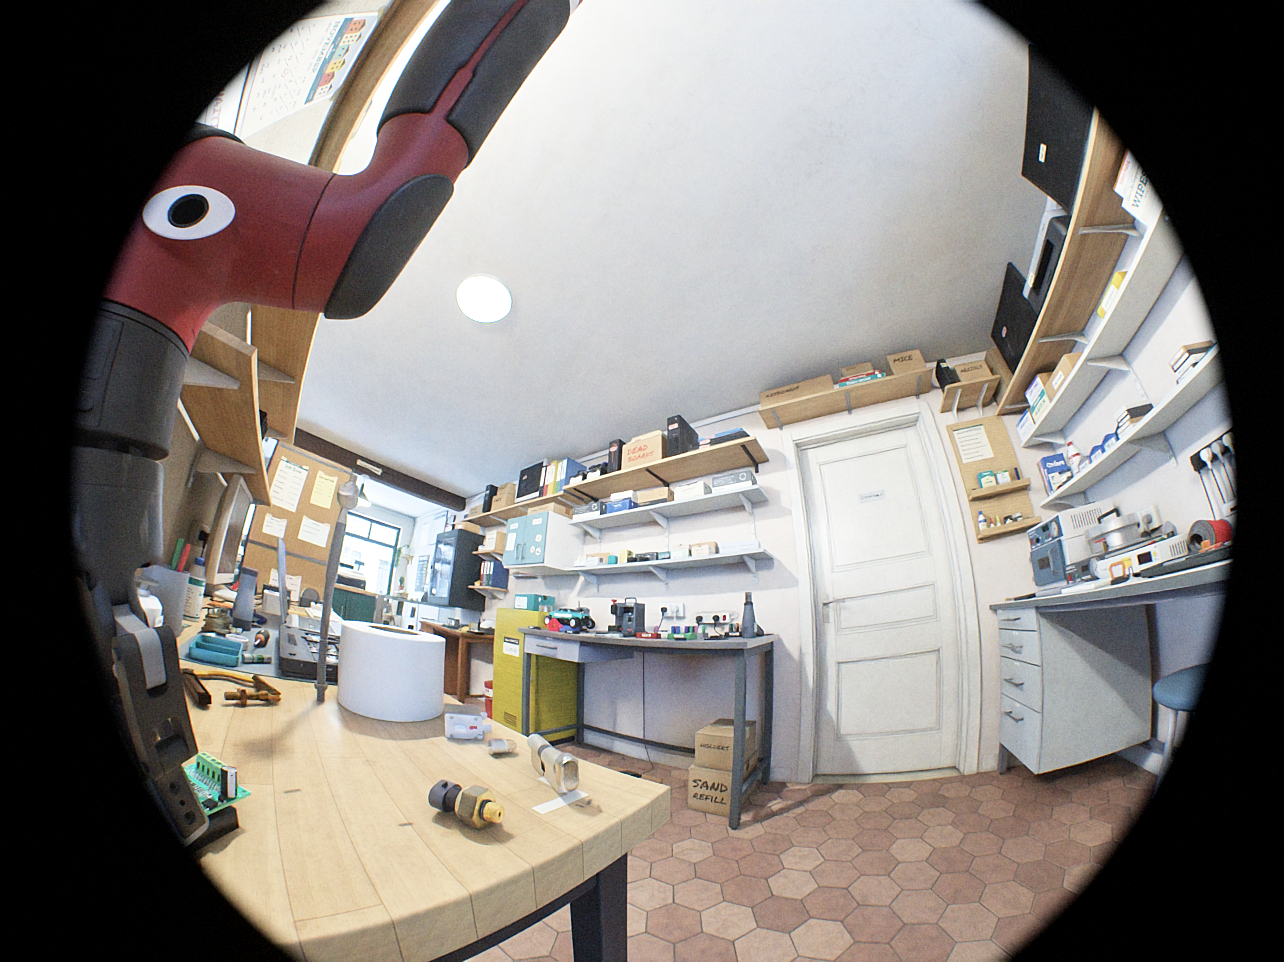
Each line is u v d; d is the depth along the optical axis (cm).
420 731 27.5
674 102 66.1
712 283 140.6
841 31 34.0
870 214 93.7
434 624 288.4
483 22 7.2
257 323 50.9
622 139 79.1
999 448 129.2
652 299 151.2
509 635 229.7
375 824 10.6
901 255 107.0
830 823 91.2
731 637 169.0
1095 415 70.3
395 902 5.8
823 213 98.9
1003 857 33.9
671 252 125.9
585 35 43.7
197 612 26.2
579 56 50.1
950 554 140.2
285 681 25.1
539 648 188.0
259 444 50.5
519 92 58.7
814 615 170.7
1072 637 60.1
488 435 271.1
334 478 170.9
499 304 142.0
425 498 371.2
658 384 213.8
